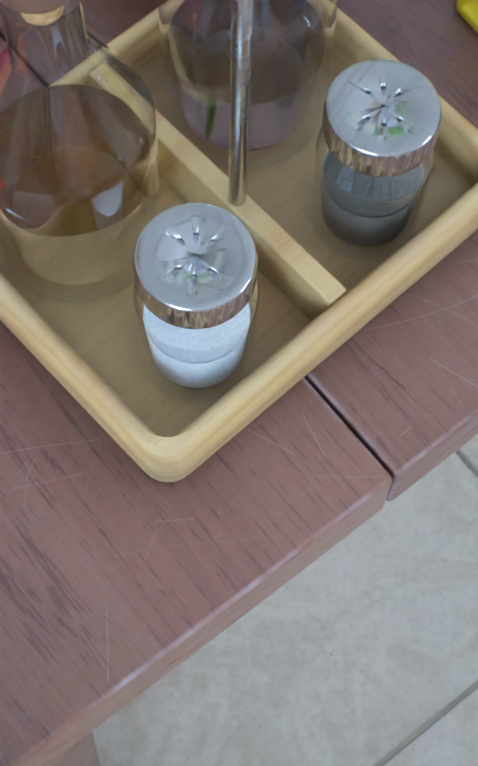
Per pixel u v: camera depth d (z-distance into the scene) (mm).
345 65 578
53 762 822
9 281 548
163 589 513
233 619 535
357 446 534
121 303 545
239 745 1236
